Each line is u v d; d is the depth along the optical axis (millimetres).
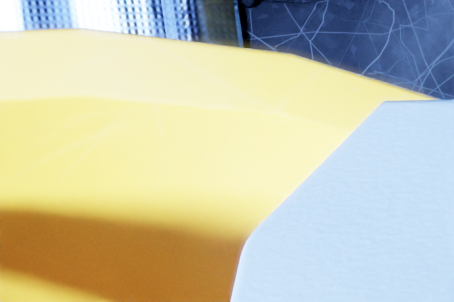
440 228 88
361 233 90
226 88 128
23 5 227
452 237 86
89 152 132
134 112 126
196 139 132
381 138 104
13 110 121
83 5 232
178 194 143
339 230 91
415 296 80
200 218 149
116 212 146
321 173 101
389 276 84
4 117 122
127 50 124
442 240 86
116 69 123
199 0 240
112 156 134
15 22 227
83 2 232
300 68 131
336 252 88
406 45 259
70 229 148
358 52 254
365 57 255
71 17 231
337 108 132
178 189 142
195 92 126
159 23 237
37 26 228
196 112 127
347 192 96
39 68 120
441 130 103
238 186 142
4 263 155
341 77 133
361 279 84
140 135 130
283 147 135
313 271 87
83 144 131
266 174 140
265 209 147
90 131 128
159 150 133
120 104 124
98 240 152
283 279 87
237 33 243
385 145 103
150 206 145
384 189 95
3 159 130
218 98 127
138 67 124
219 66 127
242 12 245
